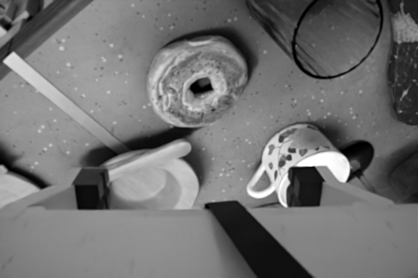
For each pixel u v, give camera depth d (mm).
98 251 84
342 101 425
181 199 402
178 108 335
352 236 90
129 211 101
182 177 382
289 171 152
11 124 329
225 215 94
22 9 511
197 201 457
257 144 428
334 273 78
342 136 460
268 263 67
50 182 379
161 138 385
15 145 343
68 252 83
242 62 327
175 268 79
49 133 346
